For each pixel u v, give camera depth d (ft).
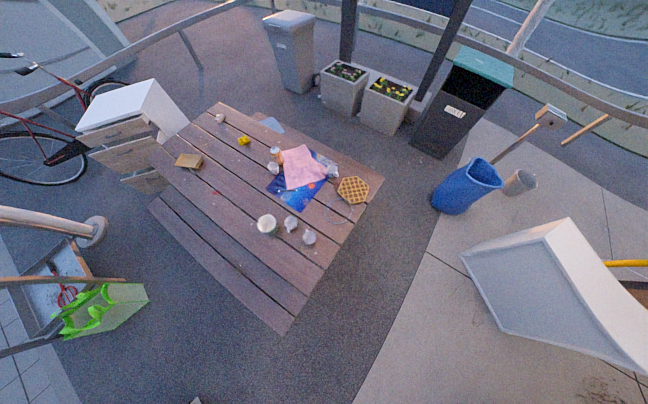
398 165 6.377
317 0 8.746
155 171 4.514
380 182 4.383
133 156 4.062
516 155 6.873
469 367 3.814
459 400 3.512
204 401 3.405
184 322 4.099
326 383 3.699
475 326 4.217
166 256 4.780
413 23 7.470
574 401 3.372
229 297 4.414
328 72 6.621
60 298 3.462
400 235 5.258
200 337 3.981
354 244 5.112
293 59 6.424
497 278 3.971
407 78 8.955
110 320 3.553
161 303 4.248
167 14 14.242
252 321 4.203
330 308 4.392
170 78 8.757
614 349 2.072
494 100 4.081
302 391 3.615
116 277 4.435
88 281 3.463
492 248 3.853
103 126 3.842
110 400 3.214
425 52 10.527
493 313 4.273
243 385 3.609
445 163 6.499
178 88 8.298
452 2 3.998
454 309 4.403
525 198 5.953
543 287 2.947
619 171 6.900
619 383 3.528
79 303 3.173
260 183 3.192
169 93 8.124
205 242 3.633
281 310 3.148
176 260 4.747
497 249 3.731
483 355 3.917
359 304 4.446
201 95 7.991
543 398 3.418
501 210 5.706
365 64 9.425
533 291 3.161
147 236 5.003
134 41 11.549
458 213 5.211
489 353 3.931
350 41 6.714
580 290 2.329
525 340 4.021
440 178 6.192
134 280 4.442
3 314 3.820
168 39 11.280
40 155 6.375
